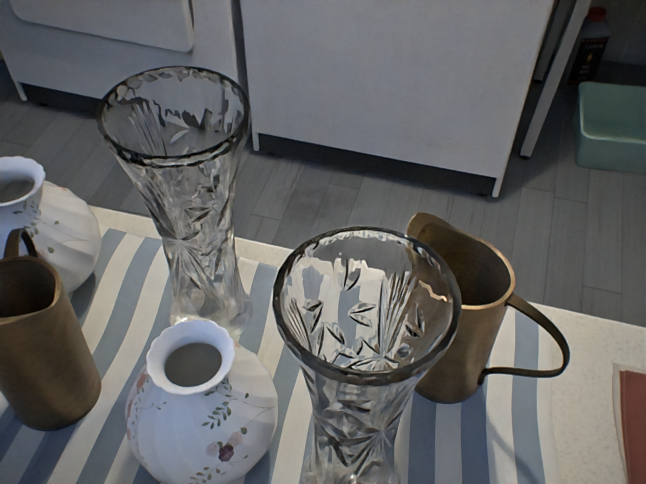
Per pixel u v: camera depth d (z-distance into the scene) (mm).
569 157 2050
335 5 1615
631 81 2284
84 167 2010
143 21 1782
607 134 2112
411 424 507
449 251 477
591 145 1950
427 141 1817
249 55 1779
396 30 1617
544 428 506
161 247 615
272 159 2041
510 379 531
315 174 2000
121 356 543
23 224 516
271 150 2008
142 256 608
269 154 2051
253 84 1841
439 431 504
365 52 1679
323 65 1738
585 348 552
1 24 1953
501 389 526
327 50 1704
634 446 494
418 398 520
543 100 1893
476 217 1892
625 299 1716
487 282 483
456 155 1824
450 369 483
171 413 419
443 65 1648
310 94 1812
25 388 460
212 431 421
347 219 1885
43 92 2112
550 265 1784
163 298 579
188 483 434
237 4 1758
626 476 484
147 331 558
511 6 1507
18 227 515
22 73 2063
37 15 1866
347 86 1763
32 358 440
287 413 512
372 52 1674
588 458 494
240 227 1863
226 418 424
